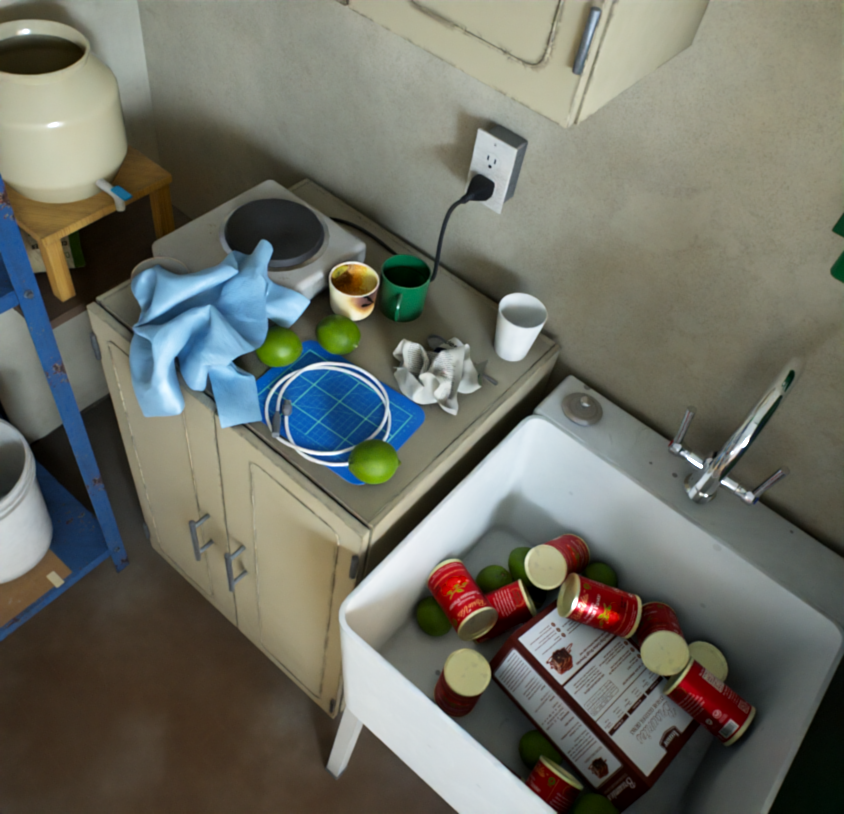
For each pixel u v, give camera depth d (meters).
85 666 1.793
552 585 1.307
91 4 1.526
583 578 1.274
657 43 0.850
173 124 1.767
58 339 1.975
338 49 1.317
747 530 1.209
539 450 1.340
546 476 1.364
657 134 1.036
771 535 1.209
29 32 1.356
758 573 1.172
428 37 0.838
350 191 1.502
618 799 1.158
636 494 1.248
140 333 1.135
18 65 1.424
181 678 1.804
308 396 1.204
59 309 1.484
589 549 1.393
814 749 1.186
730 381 1.182
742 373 1.160
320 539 1.178
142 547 1.986
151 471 1.547
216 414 1.169
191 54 1.582
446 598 1.284
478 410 1.233
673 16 0.840
